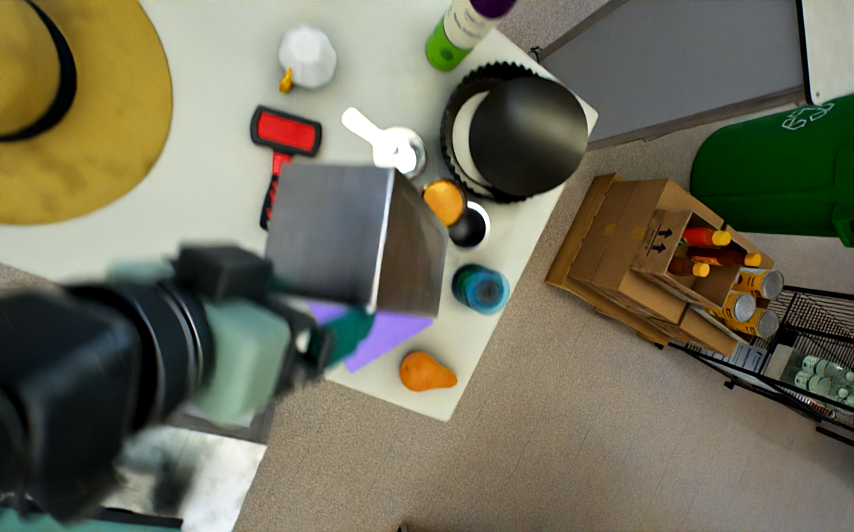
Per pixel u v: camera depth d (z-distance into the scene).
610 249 1.368
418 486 1.557
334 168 0.286
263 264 0.199
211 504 0.701
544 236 1.609
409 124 0.641
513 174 0.673
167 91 0.527
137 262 0.192
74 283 0.149
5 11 0.396
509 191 0.677
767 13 0.772
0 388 0.106
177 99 0.535
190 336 0.158
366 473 1.479
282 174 0.298
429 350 0.700
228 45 0.547
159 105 0.524
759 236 2.028
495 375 1.612
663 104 1.038
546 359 1.685
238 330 0.167
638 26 1.023
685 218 1.156
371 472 1.485
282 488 1.383
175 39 0.527
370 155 0.627
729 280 1.255
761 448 2.238
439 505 1.599
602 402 1.817
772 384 1.444
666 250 1.168
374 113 0.621
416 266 0.347
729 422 2.125
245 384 0.170
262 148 0.575
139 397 0.142
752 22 0.799
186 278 0.174
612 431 1.859
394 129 0.633
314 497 1.424
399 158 0.641
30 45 0.413
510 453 1.683
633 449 1.918
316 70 0.534
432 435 1.550
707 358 1.642
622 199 1.426
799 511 2.429
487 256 0.715
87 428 0.122
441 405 0.721
